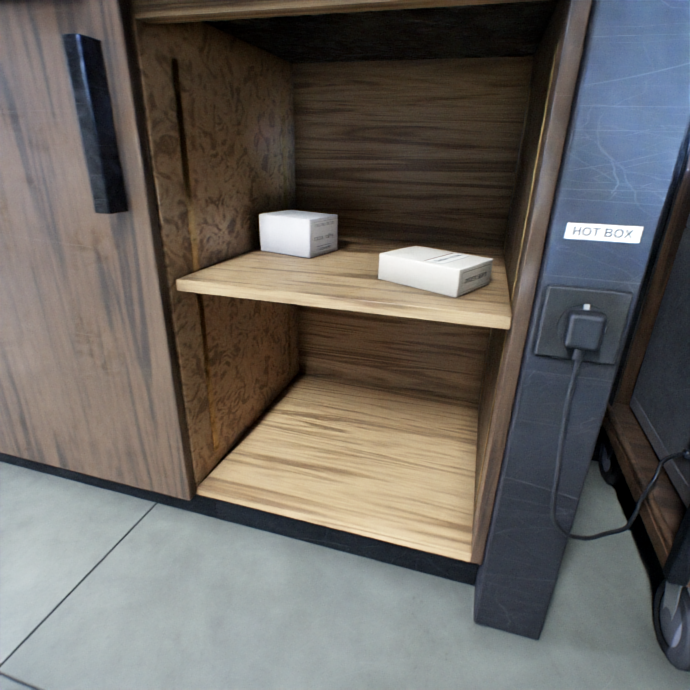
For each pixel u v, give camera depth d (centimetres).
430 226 100.9
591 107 42.7
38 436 86.6
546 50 60.3
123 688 62.2
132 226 62.6
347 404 109.9
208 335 79.0
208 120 70.8
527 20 62.1
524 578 65.6
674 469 75.5
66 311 72.3
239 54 76.7
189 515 91.8
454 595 76.4
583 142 43.9
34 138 61.9
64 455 86.5
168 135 62.6
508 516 62.4
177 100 63.3
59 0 53.7
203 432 81.7
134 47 55.1
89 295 69.6
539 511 60.7
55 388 80.0
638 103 41.6
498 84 87.3
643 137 42.4
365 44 78.0
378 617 72.5
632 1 39.1
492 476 63.3
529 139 68.1
